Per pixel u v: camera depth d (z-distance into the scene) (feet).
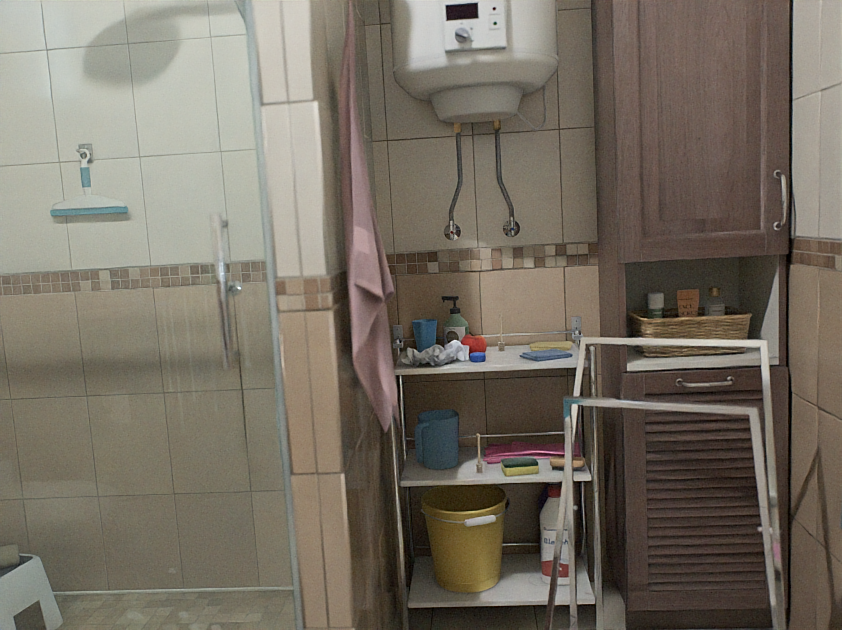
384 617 6.851
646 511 6.836
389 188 7.724
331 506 5.258
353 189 5.311
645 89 6.391
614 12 6.307
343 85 5.340
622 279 6.649
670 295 7.616
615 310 6.846
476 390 7.933
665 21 6.293
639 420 6.733
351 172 5.365
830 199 5.761
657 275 7.599
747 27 6.261
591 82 7.460
